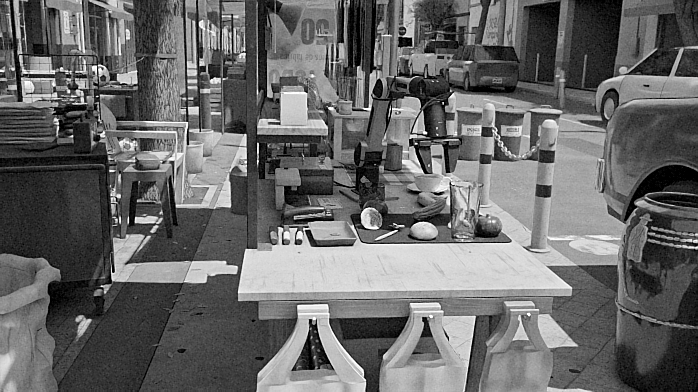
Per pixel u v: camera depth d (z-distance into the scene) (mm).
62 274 2900
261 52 2311
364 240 1659
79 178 2840
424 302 1344
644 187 3113
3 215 2762
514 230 4651
